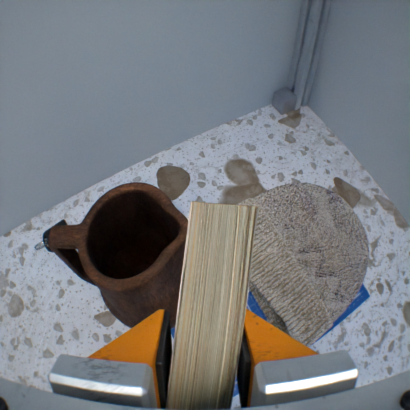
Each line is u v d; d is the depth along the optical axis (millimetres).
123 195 325
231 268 100
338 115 589
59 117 412
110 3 335
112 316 425
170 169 566
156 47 423
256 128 623
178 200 531
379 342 394
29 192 467
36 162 438
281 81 627
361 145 560
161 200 307
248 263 101
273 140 606
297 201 474
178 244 281
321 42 537
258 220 472
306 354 83
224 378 93
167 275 289
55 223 504
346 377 66
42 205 504
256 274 437
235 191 541
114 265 404
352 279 413
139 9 363
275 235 457
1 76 311
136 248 431
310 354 83
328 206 466
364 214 518
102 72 404
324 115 629
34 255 470
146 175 558
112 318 423
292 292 417
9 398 52
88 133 464
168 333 110
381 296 435
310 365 72
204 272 99
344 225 458
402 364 369
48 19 301
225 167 569
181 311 96
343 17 459
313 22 489
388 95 448
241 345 97
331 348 397
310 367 71
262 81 597
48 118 401
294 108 653
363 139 549
